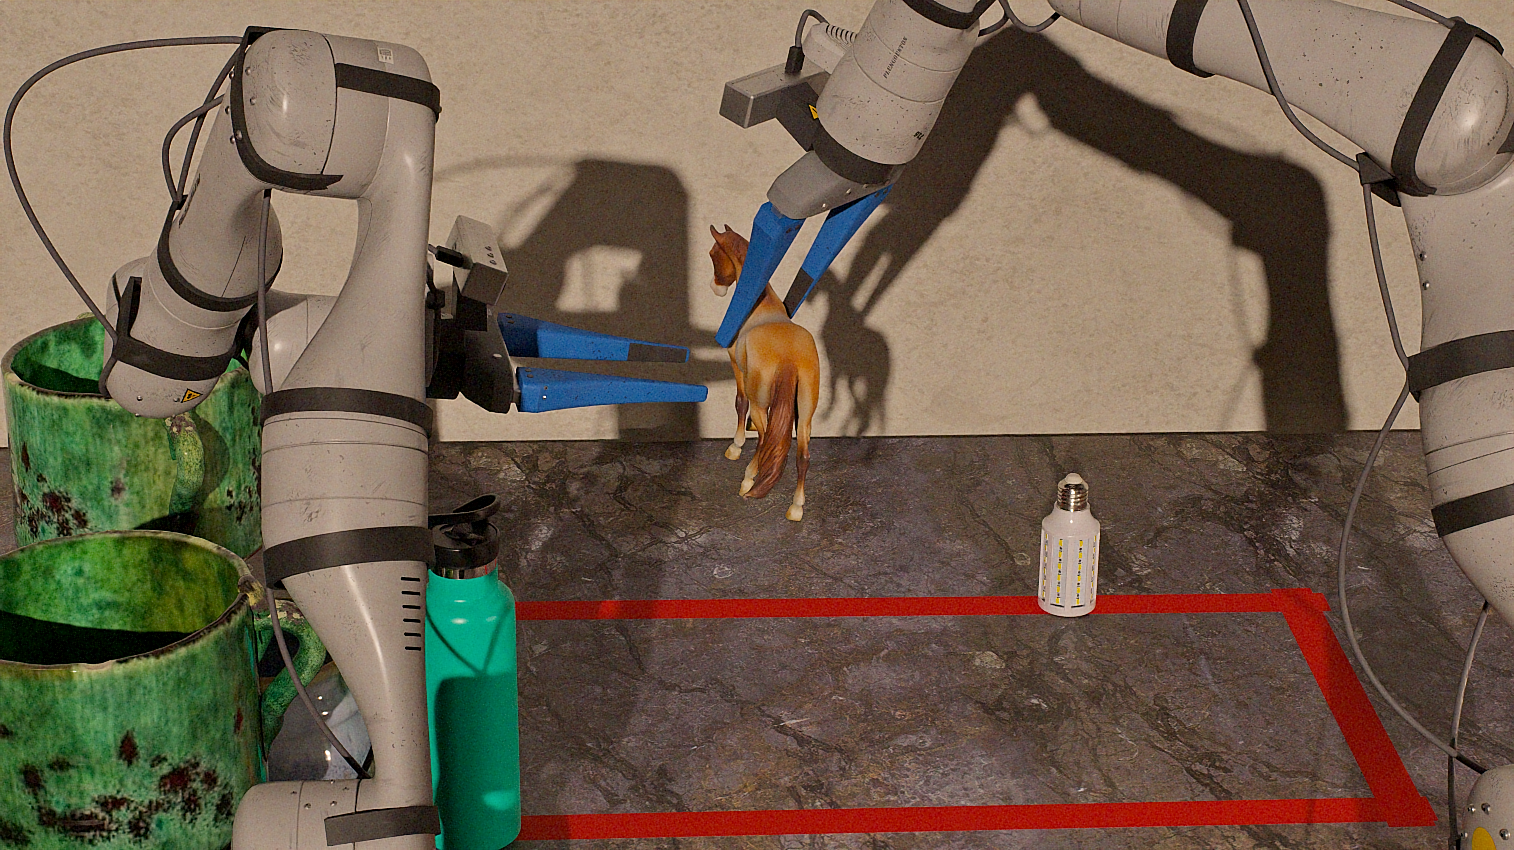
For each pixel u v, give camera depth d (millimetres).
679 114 2782
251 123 1599
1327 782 2228
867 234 2842
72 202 2779
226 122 1636
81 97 2739
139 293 1866
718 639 2440
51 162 2762
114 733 1769
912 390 2910
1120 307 2889
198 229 1714
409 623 1569
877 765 2246
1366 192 1664
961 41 1822
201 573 1915
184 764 1800
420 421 1595
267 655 2152
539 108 2771
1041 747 2274
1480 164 1634
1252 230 2866
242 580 1842
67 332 2288
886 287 2865
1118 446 2827
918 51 1823
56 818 1787
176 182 2777
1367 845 2143
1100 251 2864
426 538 1588
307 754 2049
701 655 2413
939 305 2876
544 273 2837
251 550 2240
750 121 1914
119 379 1849
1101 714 2325
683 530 2640
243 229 1701
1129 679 2380
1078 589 2476
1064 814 2180
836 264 2852
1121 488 2734
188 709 1790
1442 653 2428
